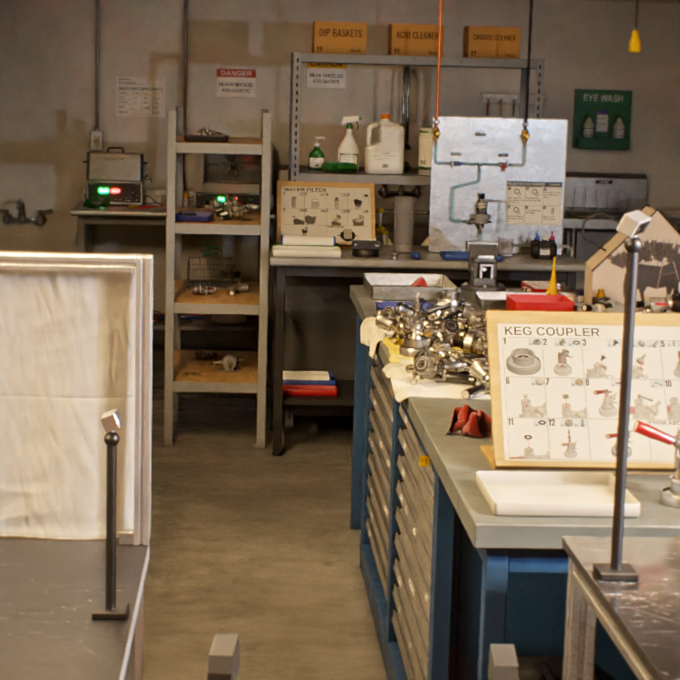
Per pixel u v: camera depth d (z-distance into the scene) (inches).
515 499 120.31
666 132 411.44
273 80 403.92
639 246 99.54
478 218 302.29
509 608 147.05
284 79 404.04
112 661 106.35
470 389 158.75
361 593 217.93
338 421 327.85
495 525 113.95
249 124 405.19
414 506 164.87
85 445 133.06
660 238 216.71
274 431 295.63
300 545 239.64
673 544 110.51
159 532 244.42
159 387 358.47
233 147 293.93
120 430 133.57
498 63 313.00
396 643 186.79
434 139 302.41
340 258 289.76
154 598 213.44
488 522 114.23
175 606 210.45
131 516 135.09
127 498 134.73
